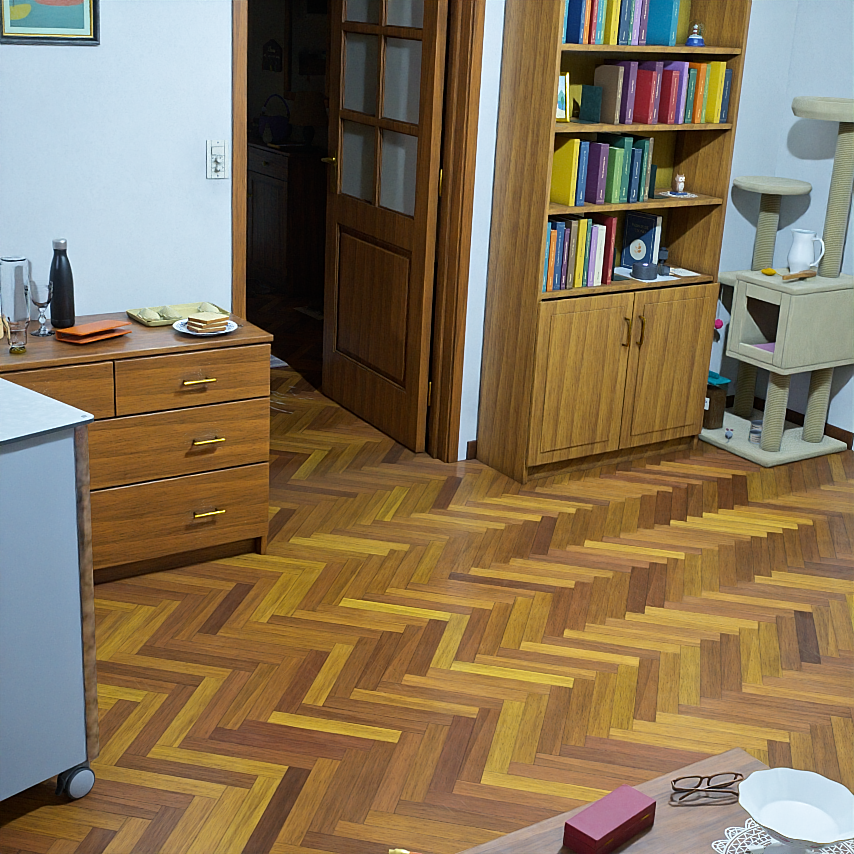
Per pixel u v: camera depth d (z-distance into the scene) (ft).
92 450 11.960
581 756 10.168
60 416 8.509
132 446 12.172
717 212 16.283
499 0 14.731
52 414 8.539
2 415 8.470
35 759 8.914
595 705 10.910
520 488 15.602
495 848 6.825
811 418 17.339
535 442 15.544
